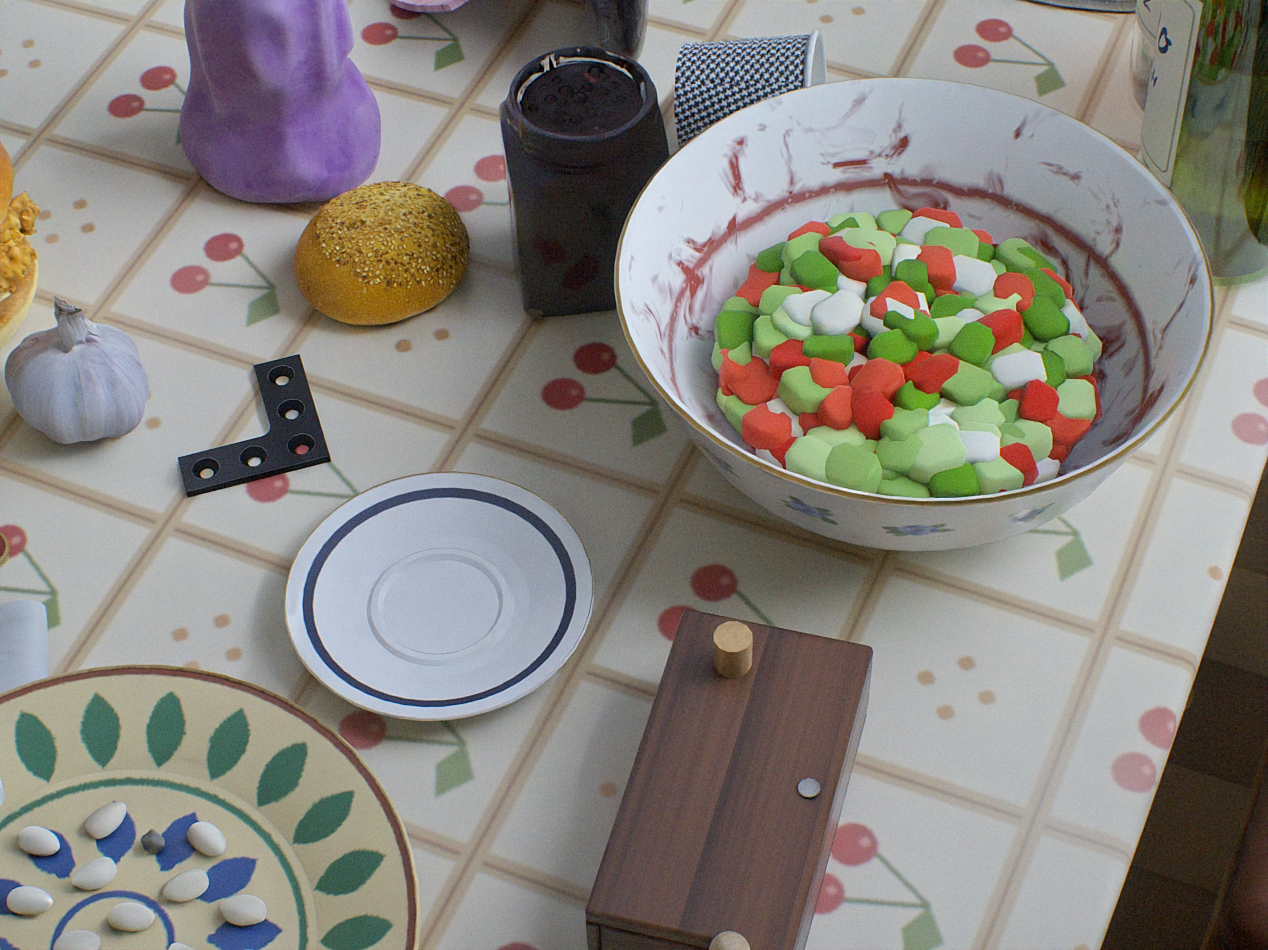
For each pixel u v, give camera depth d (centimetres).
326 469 95.0
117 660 89.1
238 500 94.0
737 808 79.2
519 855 83.2
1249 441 94.7
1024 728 86.1
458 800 84.8
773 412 90.2
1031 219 97.3
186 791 84.1
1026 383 90.2
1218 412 95.7
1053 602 89.8
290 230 103.9
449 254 99.3
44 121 109.3
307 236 100.0
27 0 115.4
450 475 92.6
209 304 101.1
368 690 86.4
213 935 80.3
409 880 79.9
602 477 94.3
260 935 80.3
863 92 96.5
